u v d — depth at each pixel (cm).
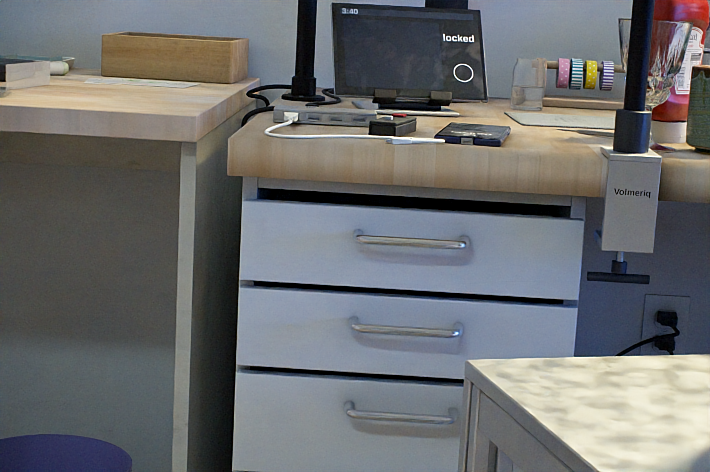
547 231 140.6
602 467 99.6
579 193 137.9
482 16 206.0
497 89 207.8
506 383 119.4
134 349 217.9
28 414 220.7
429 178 138.3
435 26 176.8
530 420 111.0
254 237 142.1
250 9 207.3
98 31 209.0
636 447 104.3
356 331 140.1
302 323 143.5
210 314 172.0
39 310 217.5
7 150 210.0
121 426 220.4
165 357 217.9
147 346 217.7
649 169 135.7
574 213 141.8
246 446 146.3
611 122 174.7
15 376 219.7
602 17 205.2
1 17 209.2
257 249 142.3
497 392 118.2
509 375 121.9
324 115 155.1
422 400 144.4
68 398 219.9
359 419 141.7
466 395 125.8
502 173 137.9
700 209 209.8
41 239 215.3
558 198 141.6
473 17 178.3
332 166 138.5
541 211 155.2
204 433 173.0
